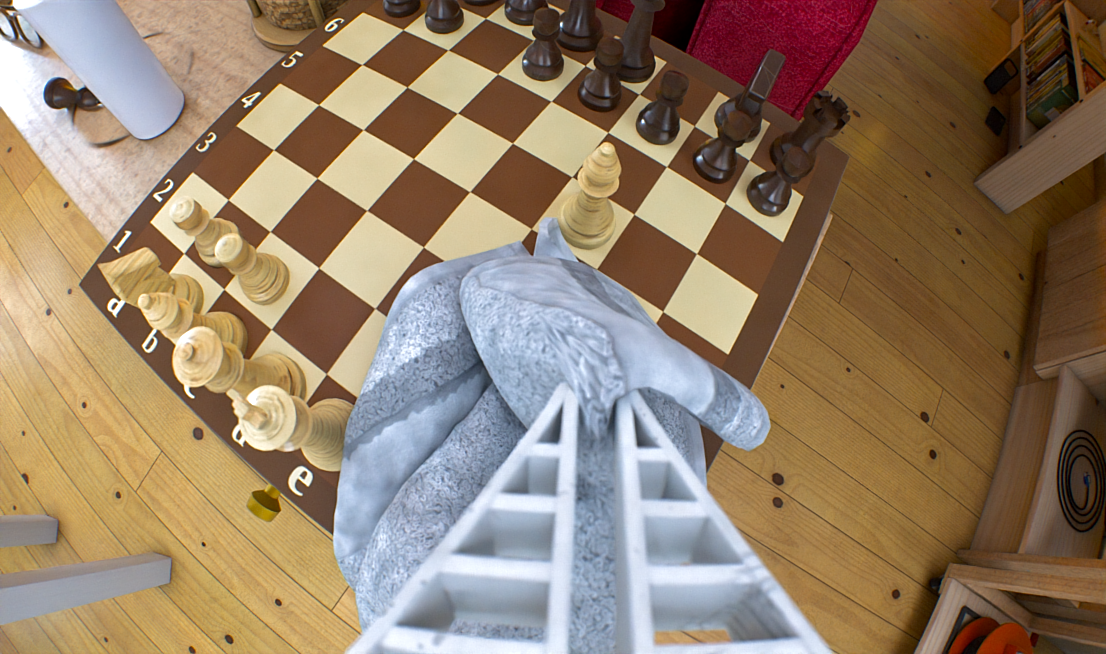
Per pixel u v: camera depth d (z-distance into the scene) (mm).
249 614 790
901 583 925
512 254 229
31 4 160
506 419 186
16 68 306
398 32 273
